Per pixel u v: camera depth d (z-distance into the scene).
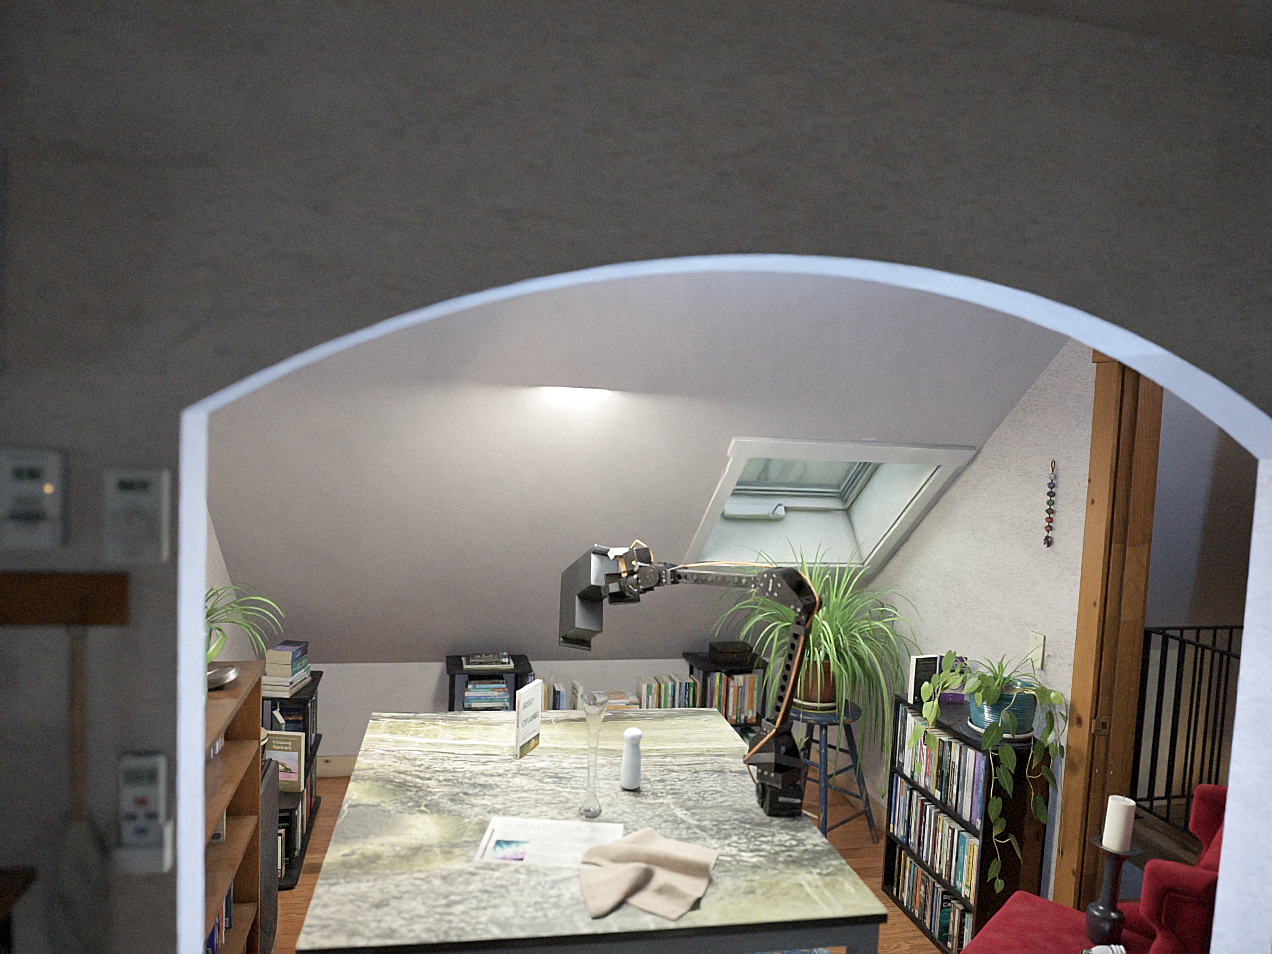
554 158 1.240
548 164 1.239
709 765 2.397
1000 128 1.391
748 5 1.287
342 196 1.181
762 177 1.309
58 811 1.154
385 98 1.185
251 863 2.500
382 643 4.165
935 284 1.473
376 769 2.261
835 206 1.338
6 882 1.109
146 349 1.140
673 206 1.283
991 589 3.294
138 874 1.182
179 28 1.122
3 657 1.127
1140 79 1.443
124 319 1.132
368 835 1.904
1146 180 1.458
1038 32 1.395
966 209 1.387
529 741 2.426
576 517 3.472
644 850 1.836
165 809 1.180
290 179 1.165
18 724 1.136
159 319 1.141
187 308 1.148
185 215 1.140
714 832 1.999
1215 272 1.501
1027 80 1.396
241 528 3.287
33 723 1.140
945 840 3.073
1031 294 1.424
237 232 1.155
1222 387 1.532
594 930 1.587
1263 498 1.697
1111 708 2.756
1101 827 2.776
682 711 2.842
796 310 2.682
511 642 4.302
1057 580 2.945
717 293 2.590
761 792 2.107
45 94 1.093
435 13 1.191
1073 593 2.869
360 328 1.198
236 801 2.479
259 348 1.171
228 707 2.092
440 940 1.532
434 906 1.639
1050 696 2.817
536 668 4.509
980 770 2.900
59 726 1.147
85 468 1.134
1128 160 1.448
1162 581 4.564
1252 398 1.537
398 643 4.183
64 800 1.155
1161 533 4.126
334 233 1.182
